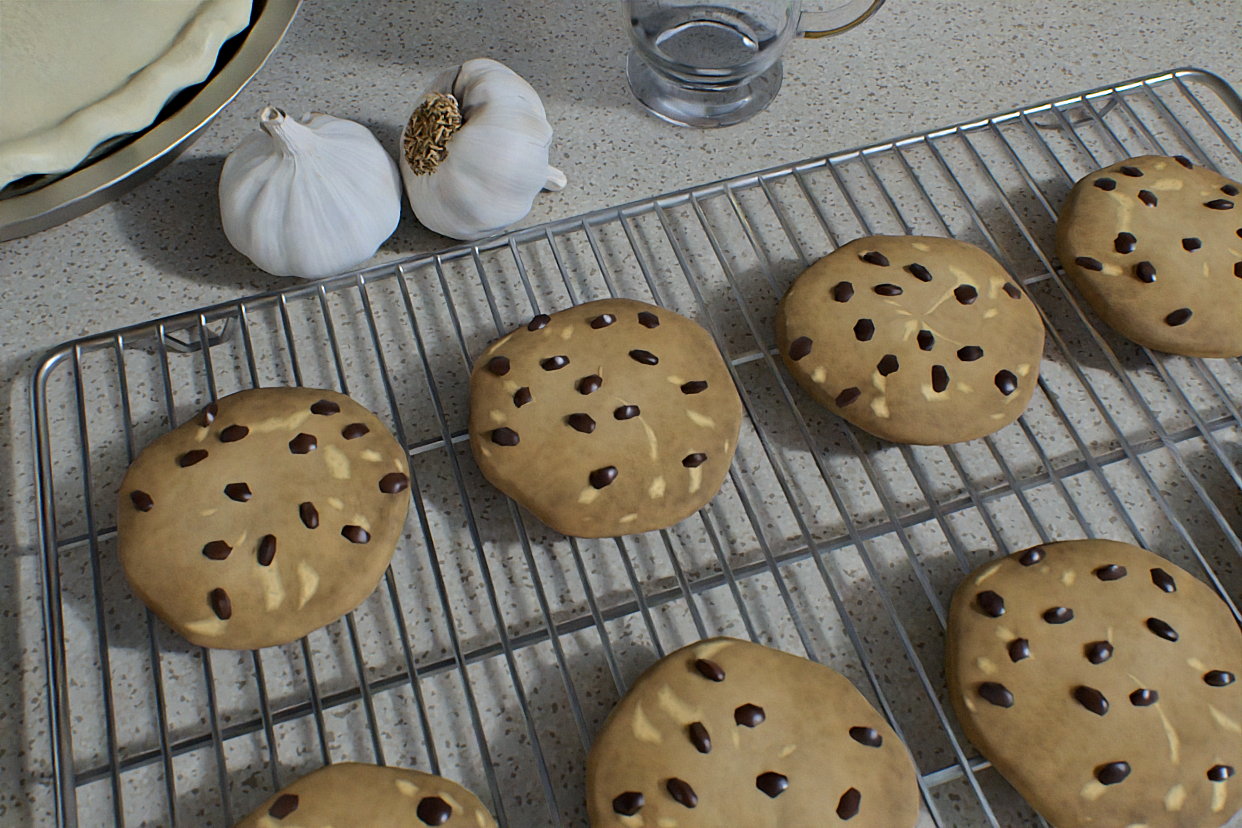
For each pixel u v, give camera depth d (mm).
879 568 317
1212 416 345
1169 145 405
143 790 283
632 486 303
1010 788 286
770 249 378
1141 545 305
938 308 332
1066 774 265
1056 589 288
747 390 348
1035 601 285
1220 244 345
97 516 323
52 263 372
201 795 283
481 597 311
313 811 258
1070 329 361
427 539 303
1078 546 298
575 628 293
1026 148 403
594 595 296
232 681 298
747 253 377
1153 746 265
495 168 339
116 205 385
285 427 308
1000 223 385
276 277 369
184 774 286
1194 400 348
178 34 371
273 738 275
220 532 292
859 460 335
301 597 286
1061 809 262
